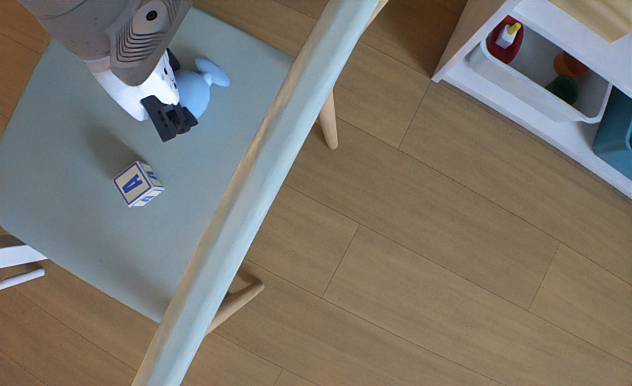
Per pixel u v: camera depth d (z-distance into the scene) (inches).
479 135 38.04
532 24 22.64
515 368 37.31
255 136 5.59
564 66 33.93
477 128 38.06
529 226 37.79
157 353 5.37
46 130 19.91
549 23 22.43
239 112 20.02
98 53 11.27
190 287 5.41
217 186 19.89
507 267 37.64
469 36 28.40
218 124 19.99
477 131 38.05
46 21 9.53
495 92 35.80
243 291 30.13
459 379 37.24
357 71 38.13
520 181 37.93
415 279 37.54
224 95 20.04
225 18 38.20
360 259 37.56
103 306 37.18
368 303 37.43
